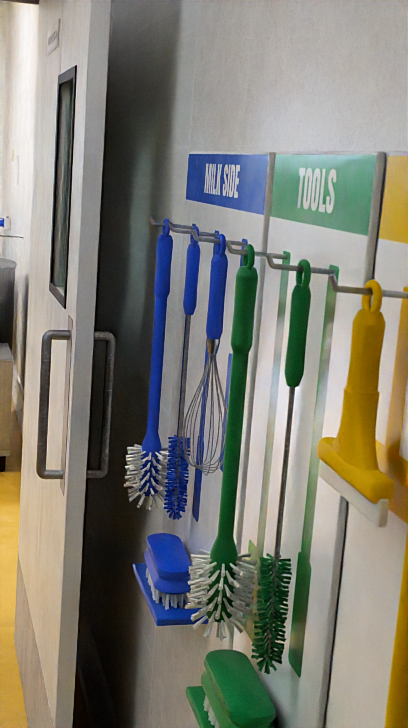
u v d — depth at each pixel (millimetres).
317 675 1190
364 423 968
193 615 1392
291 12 1375
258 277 1455
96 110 1974
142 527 2324
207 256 1744
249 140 1555
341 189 1150
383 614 1016
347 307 1124
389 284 1019
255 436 1448
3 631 3367
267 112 1469
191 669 1837
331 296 1172
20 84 6951
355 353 968
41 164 2752
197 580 1409
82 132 1999
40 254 2737
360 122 1133
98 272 3093
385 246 1030
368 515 950
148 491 1919
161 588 1707
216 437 1658
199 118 1875
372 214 1071
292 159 1319
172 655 1991
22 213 6505
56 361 2346
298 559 1261
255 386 1454
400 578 979
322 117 1250
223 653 1417
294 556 1276
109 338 2141
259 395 1434
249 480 1472
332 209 1176
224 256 1508
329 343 1175
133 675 2387
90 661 2957
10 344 5825
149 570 1778
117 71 2832
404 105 1024
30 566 2829
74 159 2107
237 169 1572
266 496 1392
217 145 1743
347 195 1132
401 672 841
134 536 2419
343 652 1114
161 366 1883
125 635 2504
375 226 1074
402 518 978
